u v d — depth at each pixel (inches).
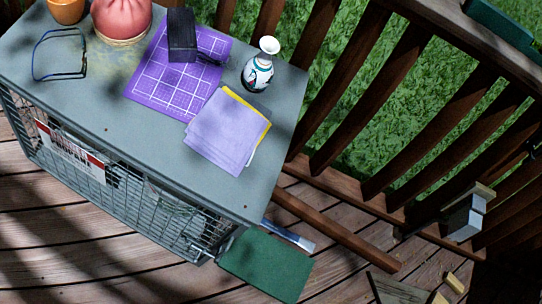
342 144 39.44
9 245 51.45
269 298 39.34
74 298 44.97
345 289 36.03
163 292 43.74
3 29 82.49
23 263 49.34
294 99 32.94
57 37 42.83
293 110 32.17
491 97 63.65
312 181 47.54
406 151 33.30
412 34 26.11
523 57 14.86
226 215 27.91
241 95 33.71
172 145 32.30
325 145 44.31
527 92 14.70
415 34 25.58
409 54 26.54
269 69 31.92
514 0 82.66
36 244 51.24
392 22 93.86
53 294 45.67
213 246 36.69
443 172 27.81
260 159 29.69
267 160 29.47
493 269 22.89
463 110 23.03
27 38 43.30
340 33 95.75
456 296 24.82
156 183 43.13
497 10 16.85
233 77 36.01
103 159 50.95
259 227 47.22
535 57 13.70
